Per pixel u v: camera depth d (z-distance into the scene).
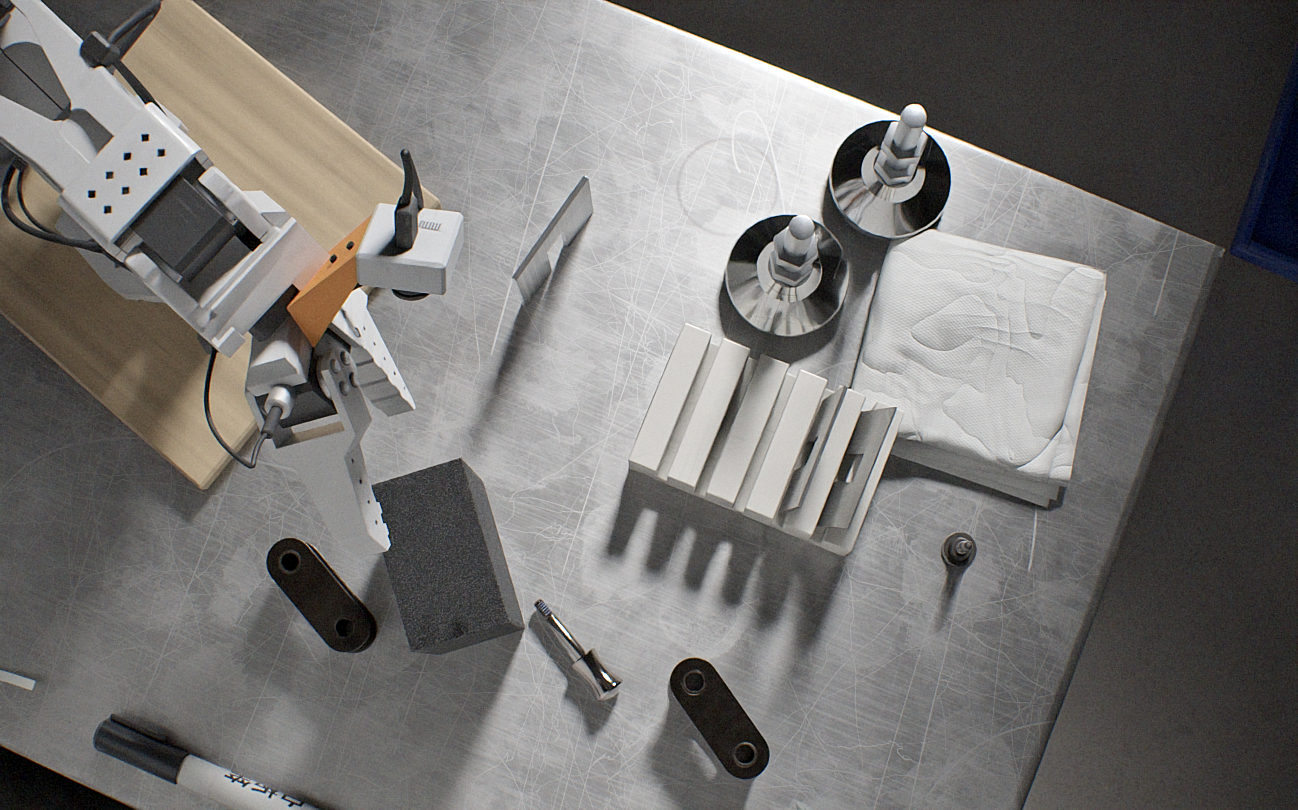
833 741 0.866
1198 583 1.724
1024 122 1.797
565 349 0.897
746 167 0.911
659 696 0.870
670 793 0.862
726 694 0.843
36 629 0.875
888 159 0.862
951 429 0.879
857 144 0.895
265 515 0.884
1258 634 1.716
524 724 0.868
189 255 0.682
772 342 0.897
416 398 0.893
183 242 0.681
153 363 0.883
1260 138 1.795
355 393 0.743
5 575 0.879
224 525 0.883
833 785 0.863
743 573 0.879
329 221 0.894
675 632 0.875
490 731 0.867
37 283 0.889
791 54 1.808
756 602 0.877
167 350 0.884
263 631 0.875
